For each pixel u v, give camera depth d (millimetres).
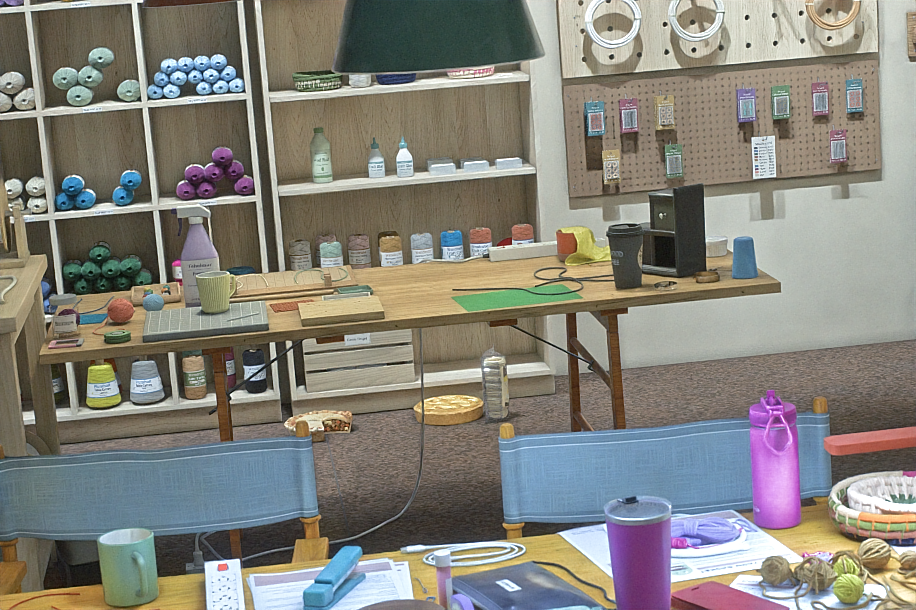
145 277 6811
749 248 5047
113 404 6880
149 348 4808
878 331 7464
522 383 7055
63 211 6751
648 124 7181
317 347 6913
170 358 6841
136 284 6804
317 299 5205
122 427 6905
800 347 7437
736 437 3380
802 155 7274
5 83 6627
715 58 7155
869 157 7307
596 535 3047
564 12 7056
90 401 6872
